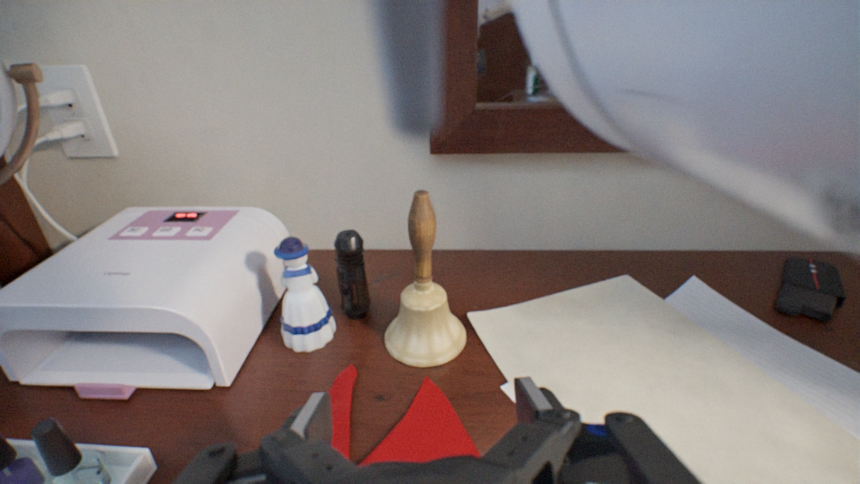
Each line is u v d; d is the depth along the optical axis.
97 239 0.458
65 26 0.510
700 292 0.487
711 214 0.573
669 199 0.566
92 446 0.321
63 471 0.279
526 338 0.440
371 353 0.429
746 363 0.402
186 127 0.558
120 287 0.379
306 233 0.618
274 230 0.510
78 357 0.423
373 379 0.399
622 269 0.546
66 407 0.381
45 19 0.508
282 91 0.531
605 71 0.061
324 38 0.501
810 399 0.366
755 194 0.054
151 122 0.557
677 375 0.392
